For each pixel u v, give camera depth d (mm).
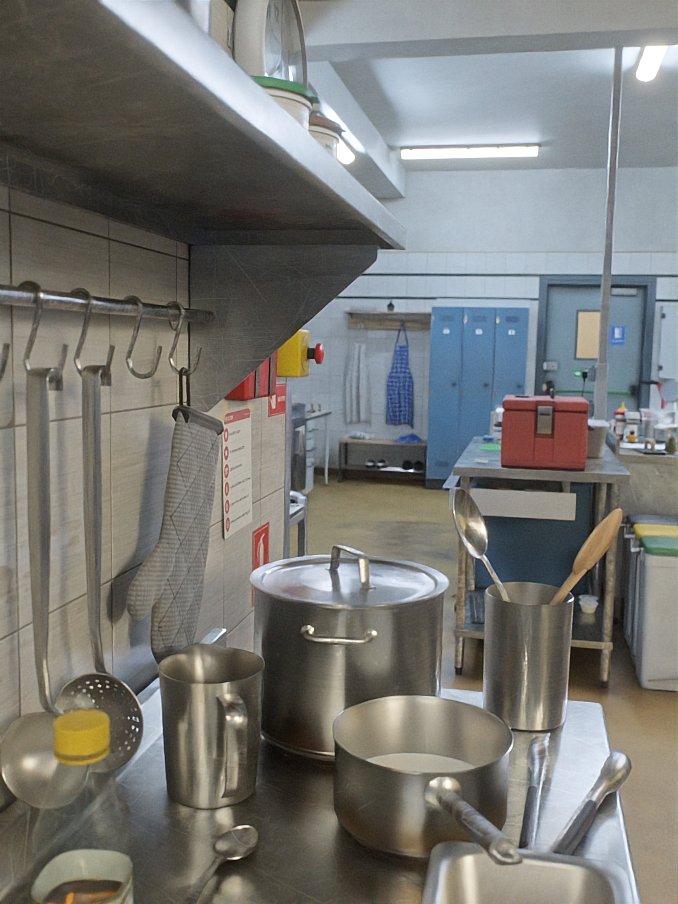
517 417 3653
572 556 4382
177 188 965
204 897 800
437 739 1017
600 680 3693
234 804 964
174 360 1227
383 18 4632
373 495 8441
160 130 705
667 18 4358
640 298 8901
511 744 903
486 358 8598
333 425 9572
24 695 891
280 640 1051
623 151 8011
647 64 5331
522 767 1064
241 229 1291
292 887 818
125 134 721
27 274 863
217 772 946
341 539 6464
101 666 912
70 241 939
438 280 9182
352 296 9381
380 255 9276
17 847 816
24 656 888
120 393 1070
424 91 6288
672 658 3656
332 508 7708
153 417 1167
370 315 9364
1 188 815
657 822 2641
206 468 1161
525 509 3710
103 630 1054
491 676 1187
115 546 1074
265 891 811
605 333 4801
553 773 1051
